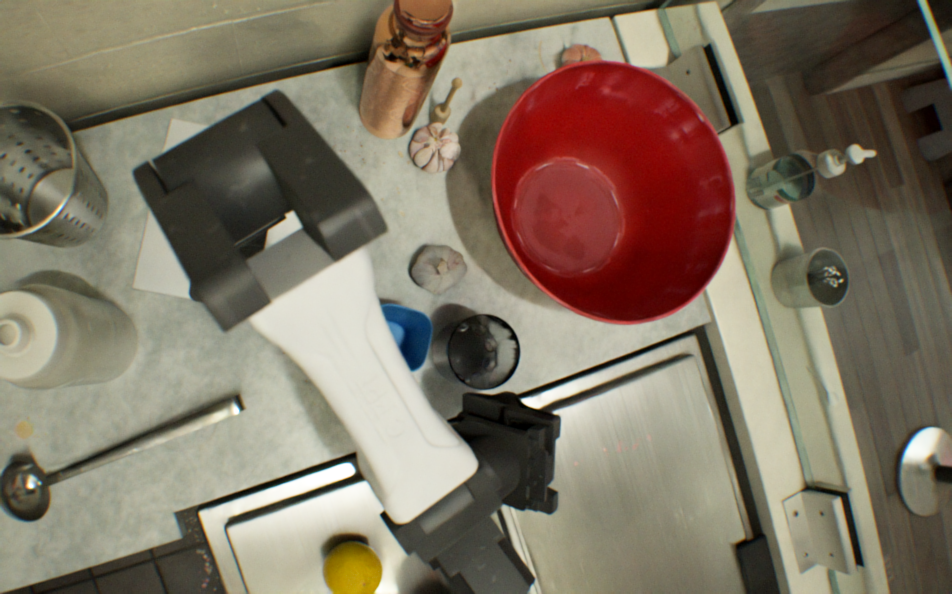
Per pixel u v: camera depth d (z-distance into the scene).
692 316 0.843
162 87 0.692
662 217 0.789
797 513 0.847
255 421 0.697
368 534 0.728
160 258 0.681
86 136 0.682
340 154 0.742
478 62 0.806
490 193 0.791
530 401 0.820
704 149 0.724
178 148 0.323
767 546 0.842
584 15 0.877
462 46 0.803
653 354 0.869
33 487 0.628
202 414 0.661
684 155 0.749
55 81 0.592
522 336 0.782
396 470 0.374
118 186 0.686
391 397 0.349
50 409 0.644
